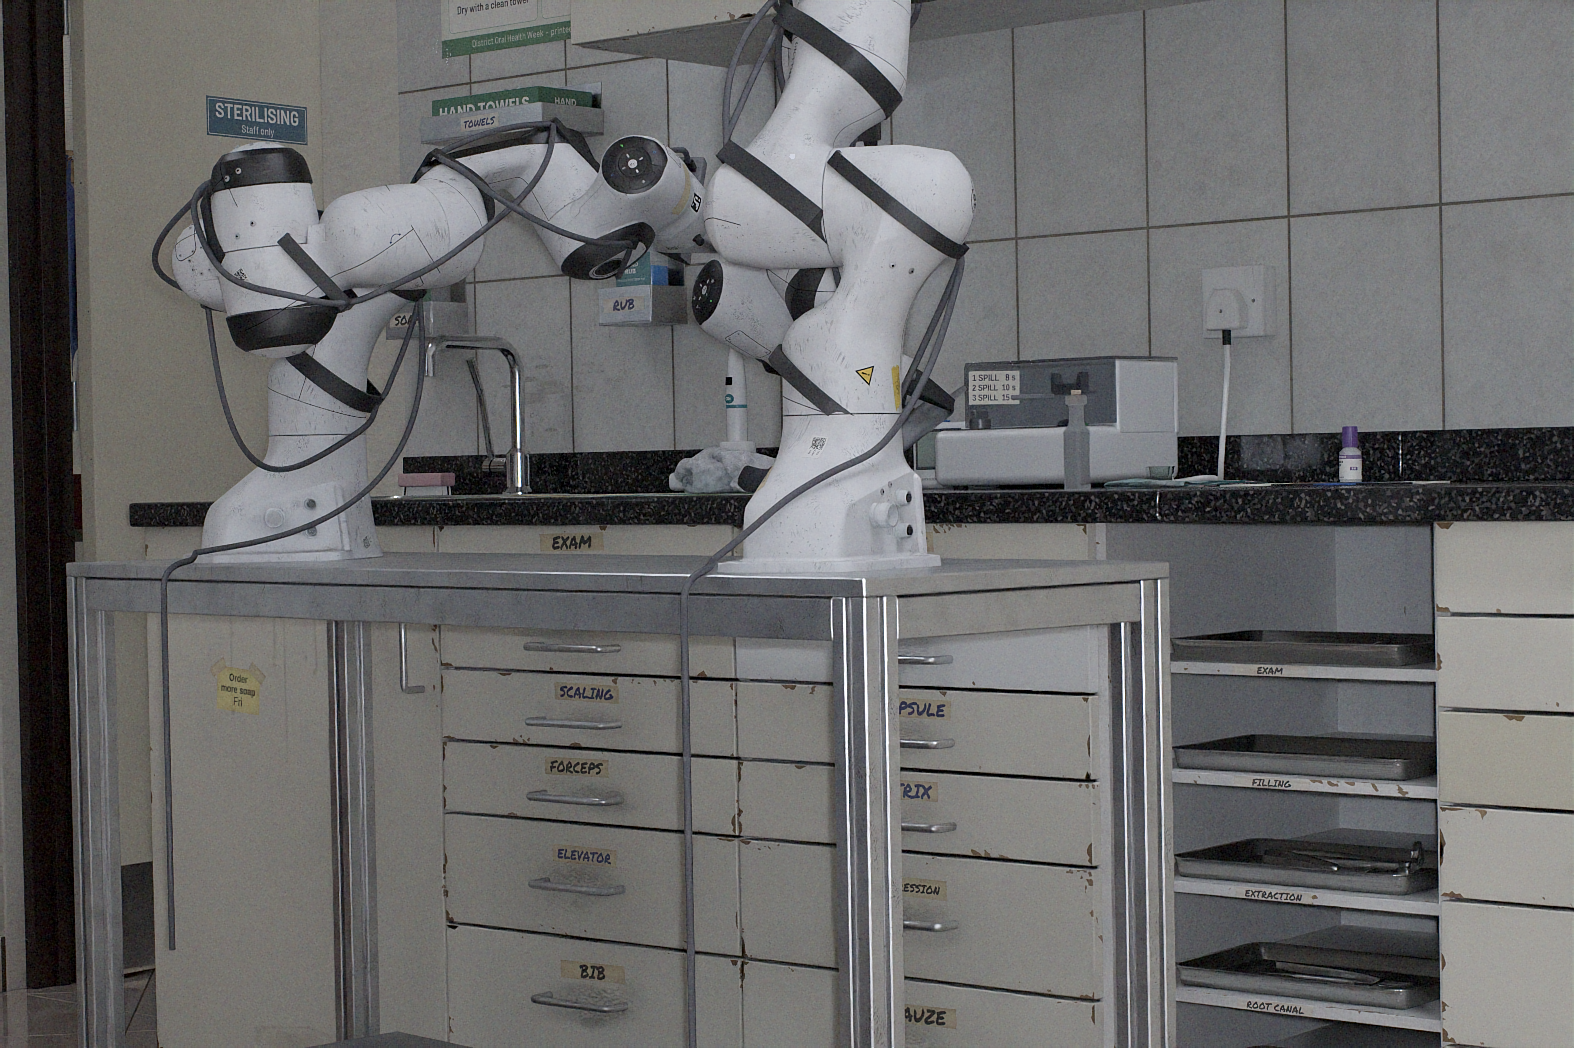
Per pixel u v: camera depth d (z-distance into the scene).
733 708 3.403
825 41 2.693
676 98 4.118
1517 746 2.767
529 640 3.616
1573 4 3.250
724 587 2.536
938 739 3.211
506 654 3.643
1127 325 3.643
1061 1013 3.115
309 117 5.711
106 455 5.305
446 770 3.719
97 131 5.290
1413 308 3.388
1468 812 2.802
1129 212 3.636
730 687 3.405
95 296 5.285
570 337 4.266
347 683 3.579
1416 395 3.388
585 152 3.231
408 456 4.496
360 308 3.269
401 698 3.769
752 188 2.673
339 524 3.267
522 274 4.326
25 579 5.223
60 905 5.264
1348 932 3.402
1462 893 2.808
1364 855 3.102
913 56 3.846
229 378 5.543
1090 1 3.537
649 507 3.454
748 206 2.672
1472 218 3.336
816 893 3.330
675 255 3.440
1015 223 3.748
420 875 3.755
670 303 4.088
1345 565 3.449
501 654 3.649
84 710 3.335
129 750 5.346
